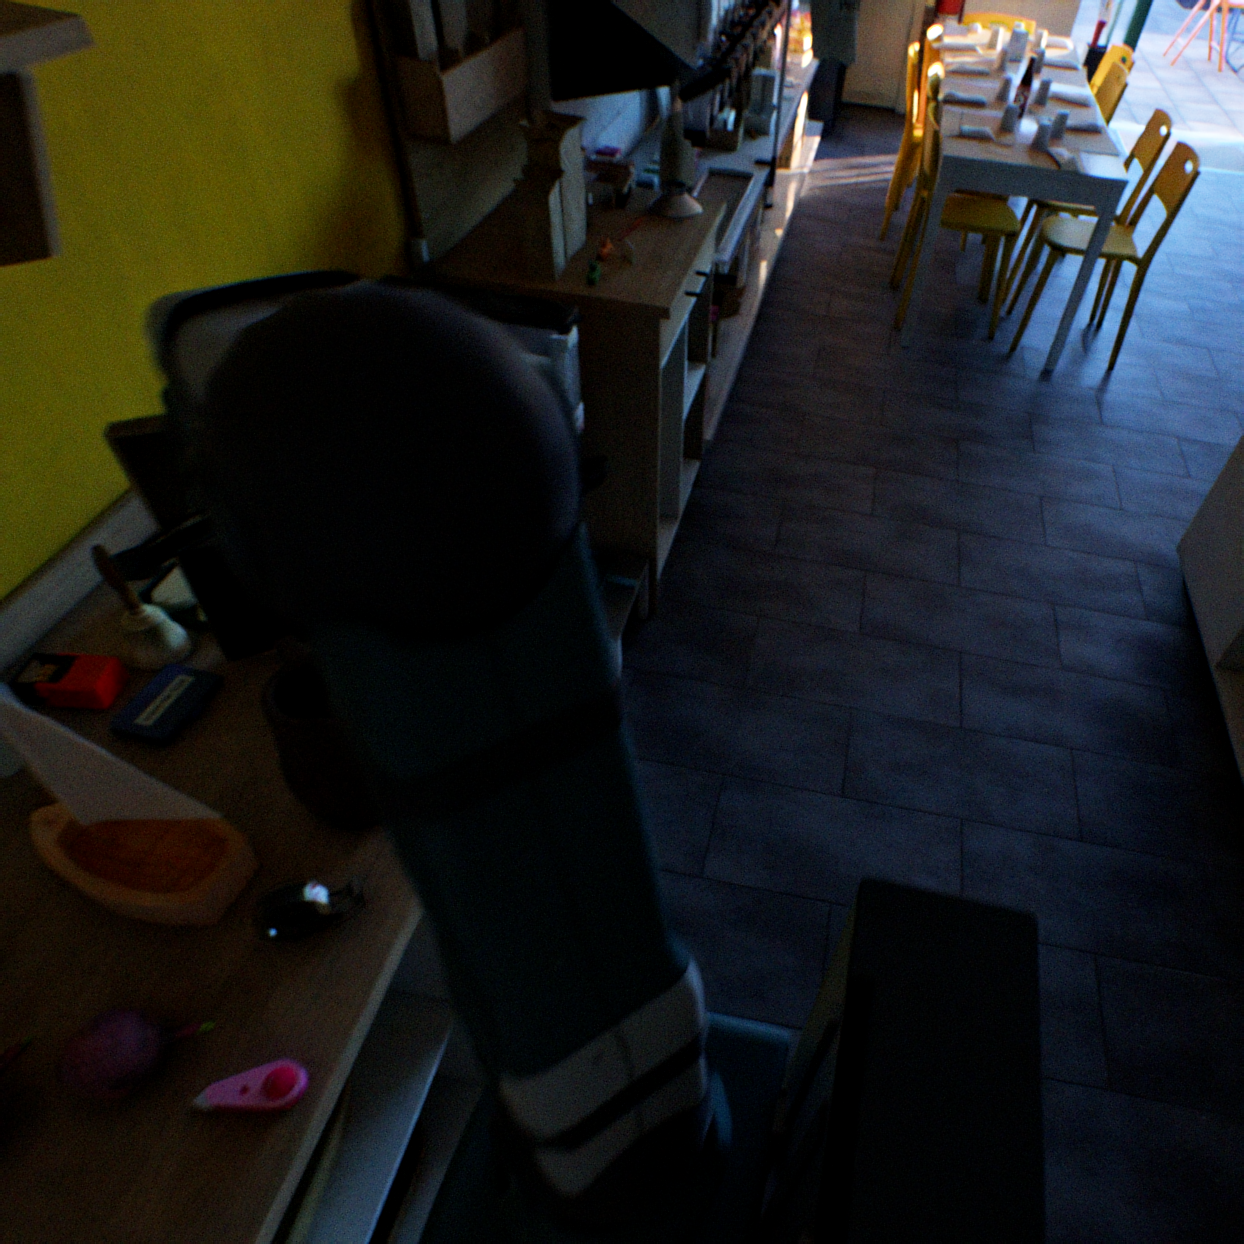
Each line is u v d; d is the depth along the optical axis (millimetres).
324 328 193
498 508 207
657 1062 353
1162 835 2113
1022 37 4169
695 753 2170
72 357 1062
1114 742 2304
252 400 191
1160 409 3557
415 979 1178
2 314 969
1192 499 3124
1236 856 2088
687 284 1948
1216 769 2269
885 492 2994
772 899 1916
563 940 298
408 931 869
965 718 2320
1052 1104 1666
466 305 1575
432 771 238
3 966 800
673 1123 406
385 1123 1110
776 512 2867
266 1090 727
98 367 1101
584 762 270
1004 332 3926
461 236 1962
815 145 5179
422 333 198
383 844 914
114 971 803
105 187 1068
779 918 1887
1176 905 1984
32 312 1003
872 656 2449
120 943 821
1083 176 3145
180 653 1056
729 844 2002
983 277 4077
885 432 3259
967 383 3571
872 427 3276
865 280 4190
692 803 2070
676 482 2530
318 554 198
